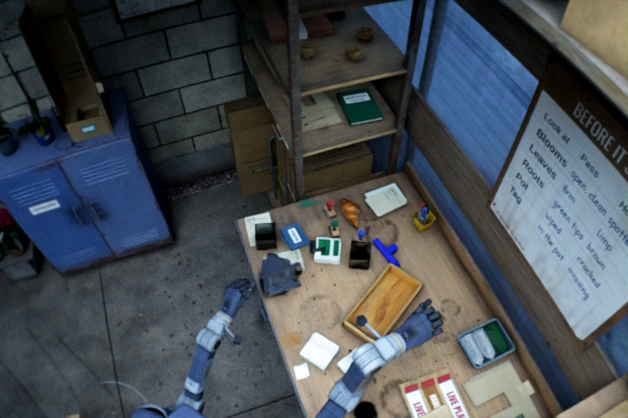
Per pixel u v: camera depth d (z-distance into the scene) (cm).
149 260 290.2
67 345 255.8
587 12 57.2
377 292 177.9
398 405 154.2
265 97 213.8
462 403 153.0
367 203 203.7
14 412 230.6
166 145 293.8
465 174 174.0
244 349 257.8
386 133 201.5
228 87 277.1
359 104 208.6
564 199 124.3
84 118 227.9
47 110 239.7
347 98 210.9
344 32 190.0
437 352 165.1
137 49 234.6
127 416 233.9
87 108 223.5
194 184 326.0
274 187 295.0
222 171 330.8
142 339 259.8
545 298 146.9
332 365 162.5
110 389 242.1
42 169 212.4
